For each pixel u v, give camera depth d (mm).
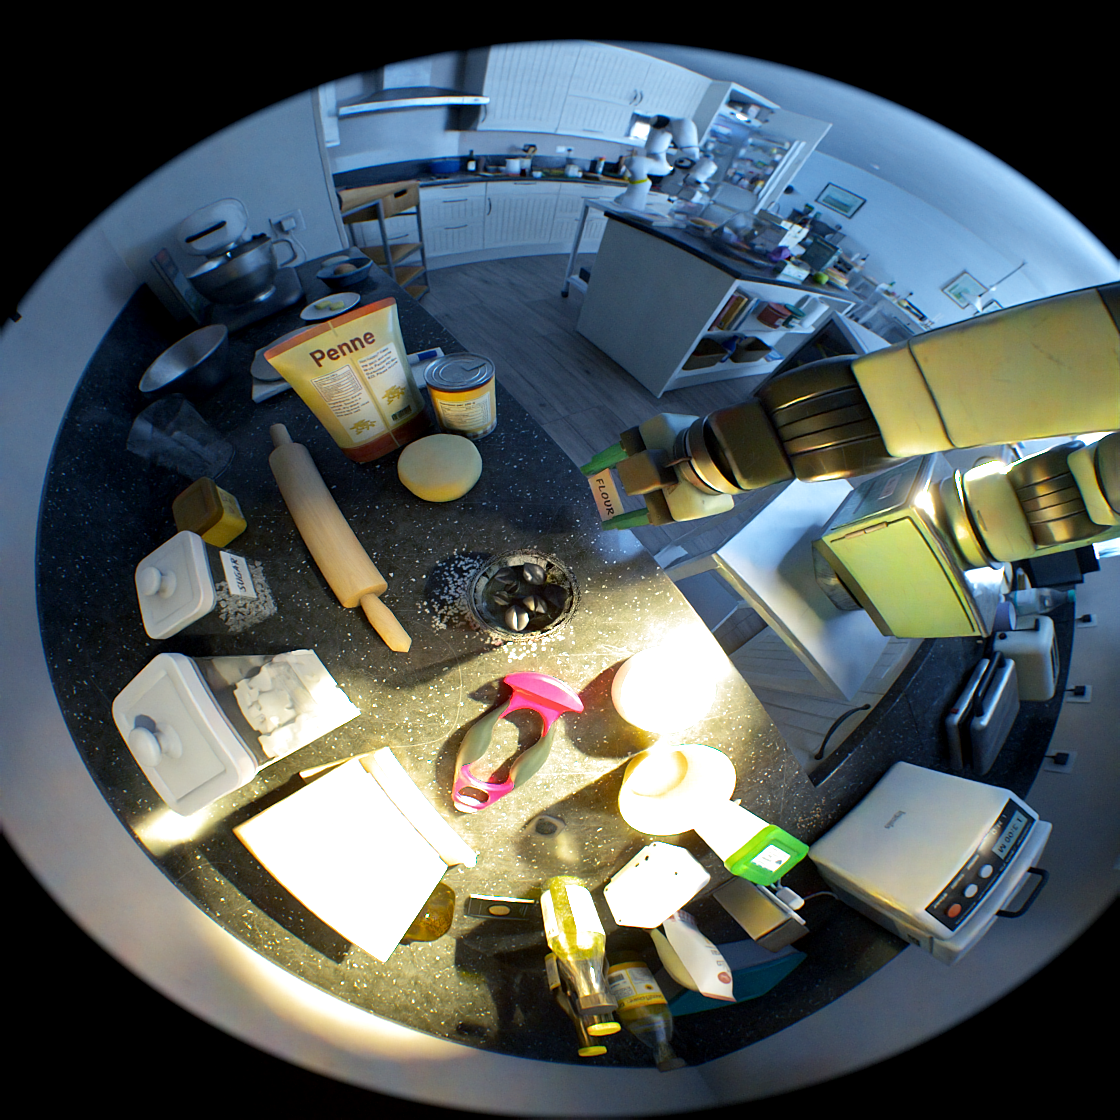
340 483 354
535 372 1506
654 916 226
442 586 355
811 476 155
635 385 1601
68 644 98
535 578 328
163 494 288
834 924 314
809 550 505
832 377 114
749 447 179
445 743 320
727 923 306
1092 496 96
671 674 340
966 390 66
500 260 1764
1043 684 381
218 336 279
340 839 190
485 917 261
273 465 295
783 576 483
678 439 212
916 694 461
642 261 944
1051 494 145
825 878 322
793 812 371
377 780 284
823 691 515
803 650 476
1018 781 325
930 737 455
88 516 154
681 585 1124
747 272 737
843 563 416
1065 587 615
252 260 221
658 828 282
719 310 957
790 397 135
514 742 334
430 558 359
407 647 308
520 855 300
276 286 353
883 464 123
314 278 418
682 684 339
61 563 108
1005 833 142
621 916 231
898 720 441
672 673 340
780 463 175
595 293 1291
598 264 1102
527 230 1500
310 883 130
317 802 203
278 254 349
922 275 1685
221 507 262
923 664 478
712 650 397
